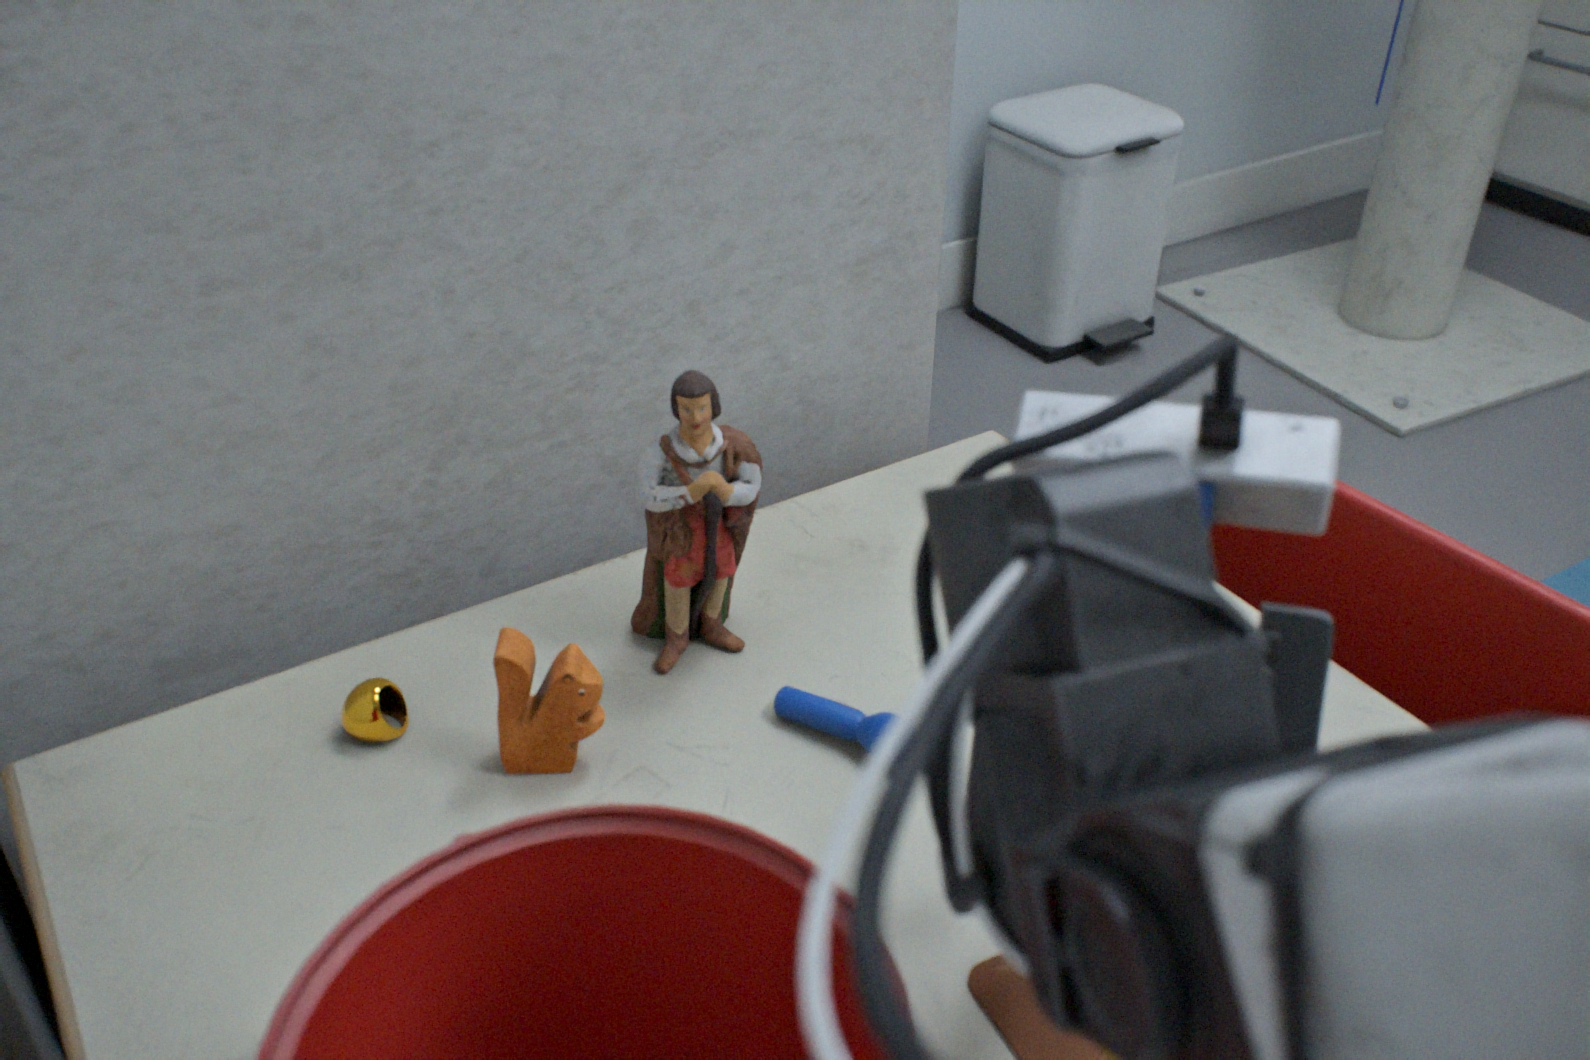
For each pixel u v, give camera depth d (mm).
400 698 655
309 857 588
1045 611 312
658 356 792
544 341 747
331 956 398
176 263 627
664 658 685
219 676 739
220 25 590
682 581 672
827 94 768
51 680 690
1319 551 778
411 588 778
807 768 633
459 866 427
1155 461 311
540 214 710
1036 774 322
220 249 634
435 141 663
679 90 719
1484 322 2182
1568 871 171
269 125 620
